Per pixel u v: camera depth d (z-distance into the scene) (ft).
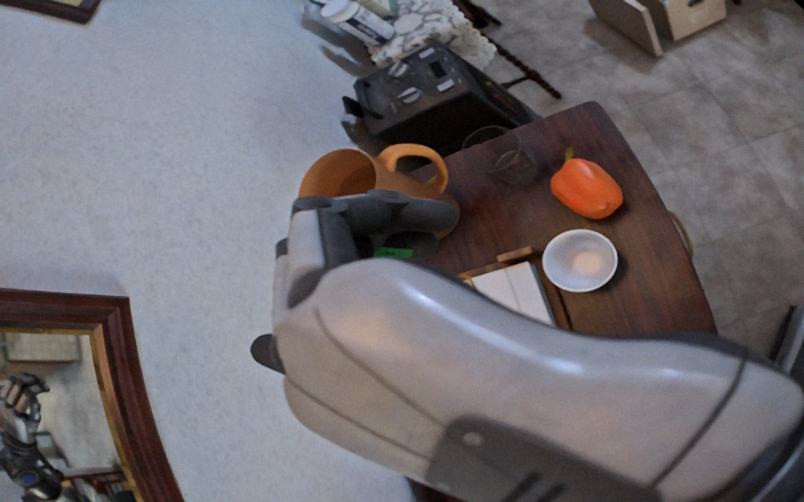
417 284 0.257
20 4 1.050
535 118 3.703
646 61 4.102
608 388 0.199
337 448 1.704
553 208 1.837
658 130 4.047
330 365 0.266
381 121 2.755
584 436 0.193
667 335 0.223
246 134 2.134
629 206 1.655
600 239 1.589
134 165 1.516
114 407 1.035
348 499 1.588
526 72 4.225
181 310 1.460
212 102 2.014
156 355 1.300
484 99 2.588
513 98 3.447
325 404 0.294
